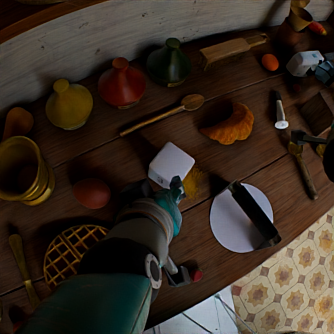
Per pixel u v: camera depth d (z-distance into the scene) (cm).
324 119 56.7
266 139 60.6
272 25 74.3
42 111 56.8
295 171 59.0
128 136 57.1
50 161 53.6
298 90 64.8
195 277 47.6
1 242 47.2
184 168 49.1
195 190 55.1
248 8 61.0
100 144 56.0
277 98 62.7
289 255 136.7
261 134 60.8
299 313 126.4
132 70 52.2
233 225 53.5
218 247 52.1
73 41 47.1
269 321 124.1
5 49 38.3
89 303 12.9
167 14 52.5
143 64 63.3
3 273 45.3
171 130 58.5
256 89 64.8
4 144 42.4
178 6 51.2
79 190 47.3
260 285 130.3
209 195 55.1
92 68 58.5
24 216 49.6
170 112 58.6
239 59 67.4
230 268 51.0
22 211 49.8
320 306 128.3
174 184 38.3
